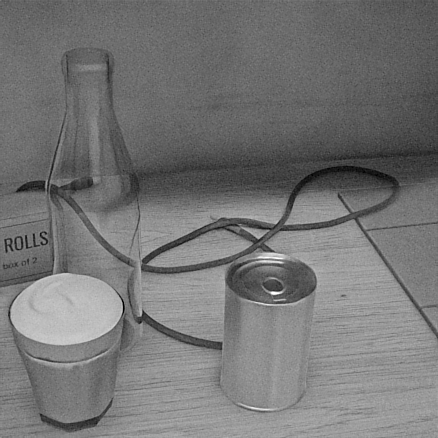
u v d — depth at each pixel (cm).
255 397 72.8
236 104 109.8
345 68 110.3
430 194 104.2
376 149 117.2
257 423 72.3
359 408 74.2
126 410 73.1
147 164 111.6
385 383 76.9
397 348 81.1
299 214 100.9
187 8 102.3
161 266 91.2
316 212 101.4
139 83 105.8
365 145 116.6
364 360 79.5
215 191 104.8
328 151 115.9
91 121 107.1
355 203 101.8
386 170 110.7
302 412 73.6
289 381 72.4
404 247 94.2
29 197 87.3
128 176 107.3
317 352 80.3
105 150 109.4
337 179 108.3
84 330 64.9
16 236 84.9
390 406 74.5
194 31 103.9
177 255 93.0
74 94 104.9
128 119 107.9
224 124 110.9
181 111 108.8
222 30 104.5
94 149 109.0
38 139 106.9
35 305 66.8
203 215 100.1
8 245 85.0
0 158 107.1
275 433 71.4
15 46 100.5
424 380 77.4
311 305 70.1
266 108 110.9
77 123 106.8
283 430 71.7
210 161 113.1
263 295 69.3
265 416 73.1
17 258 86.1
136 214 99.8
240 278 71.2
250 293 69.5
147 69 105.1
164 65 105.3
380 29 108.5
